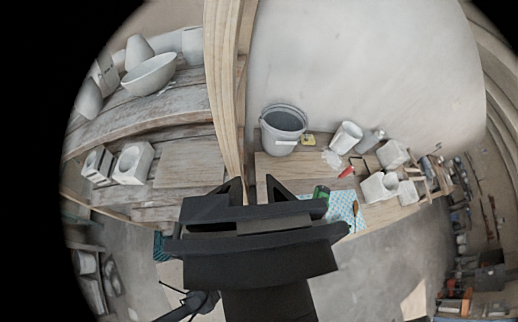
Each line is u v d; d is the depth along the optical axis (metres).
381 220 0.782
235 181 0.102
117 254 0.509
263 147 0.676
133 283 0.512
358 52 0.397
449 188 1.612
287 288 0.058
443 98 0.621
